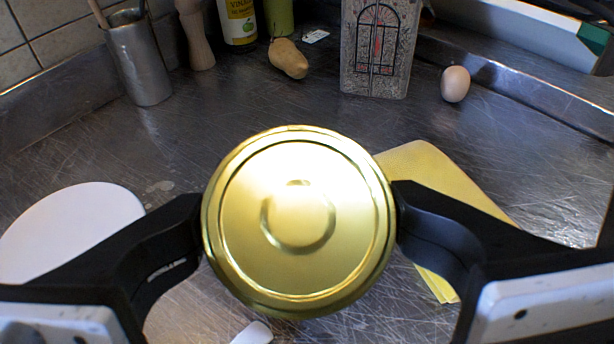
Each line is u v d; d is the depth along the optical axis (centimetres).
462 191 36.8
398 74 48.0
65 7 44.9
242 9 58.1
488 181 39.9
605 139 43.8
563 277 5.9
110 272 8.4
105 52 51.3
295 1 74.6
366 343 28.2
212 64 61.7
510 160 42.1
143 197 40.9
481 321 6.1
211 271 33.7
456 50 54.9
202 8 59.7
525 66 49.9
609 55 60.9
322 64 60.4
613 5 83.5
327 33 69.2
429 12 60.7
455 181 37.7
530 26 47.3
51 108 49.1
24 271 33.2
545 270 6.2
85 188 40.1
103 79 53.3
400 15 41.8
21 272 33.1
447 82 47.9
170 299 31.7
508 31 53.2
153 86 52.4
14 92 43.8
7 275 32.5
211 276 33.3
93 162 45.8
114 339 5.9
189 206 11.9
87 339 5.8
